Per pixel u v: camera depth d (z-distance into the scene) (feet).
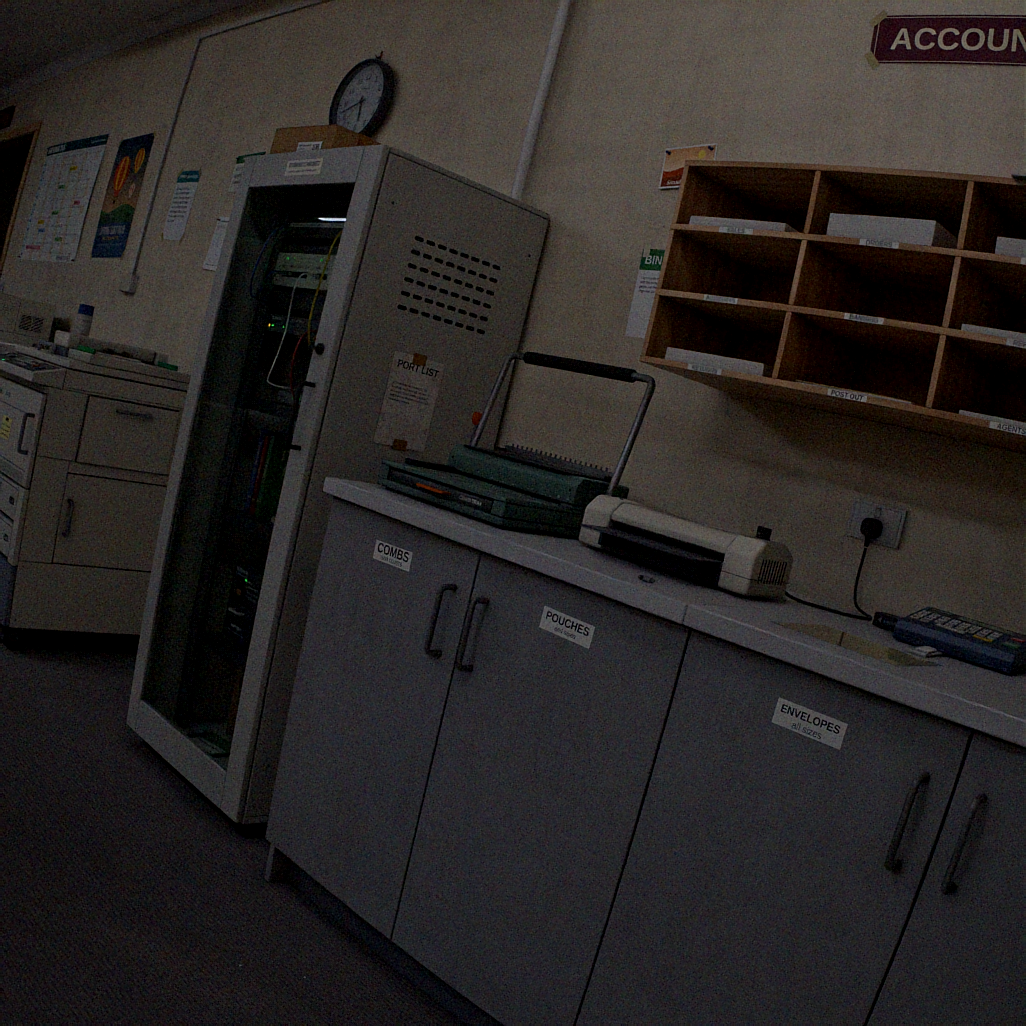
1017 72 5.837
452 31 9.780
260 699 7.554
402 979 6.303
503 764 5.648
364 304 7.419
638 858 4.969
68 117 17.435
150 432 11.015
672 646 4.983
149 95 14.806
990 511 5.831
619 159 8.113
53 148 17.697
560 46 8.710
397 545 6.435
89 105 16.712
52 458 10.299
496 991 5.499
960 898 3.839
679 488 7.422
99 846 6.922
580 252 8.300
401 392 7.831
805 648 4.406
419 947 5.953
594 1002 5.035
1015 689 4.454
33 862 6.371
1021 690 4.464
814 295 5.943
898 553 6.225
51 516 10.425
